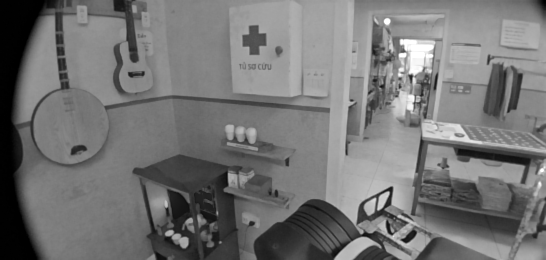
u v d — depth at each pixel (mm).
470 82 3494
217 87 1424
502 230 2002
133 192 1447
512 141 1948
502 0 3004
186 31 1423
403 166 3453
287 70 1056
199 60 1433
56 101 949
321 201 282
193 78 1491
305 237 238
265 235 254
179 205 1753
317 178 1283
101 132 1158
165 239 1515
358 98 4321
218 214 1476
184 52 1471
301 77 1169
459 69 3518
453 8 3335
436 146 3946
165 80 1556
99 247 1268
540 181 891
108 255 1320
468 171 3261
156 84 1501
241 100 1371
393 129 5448
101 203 1268
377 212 1870
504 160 1897
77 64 1073
